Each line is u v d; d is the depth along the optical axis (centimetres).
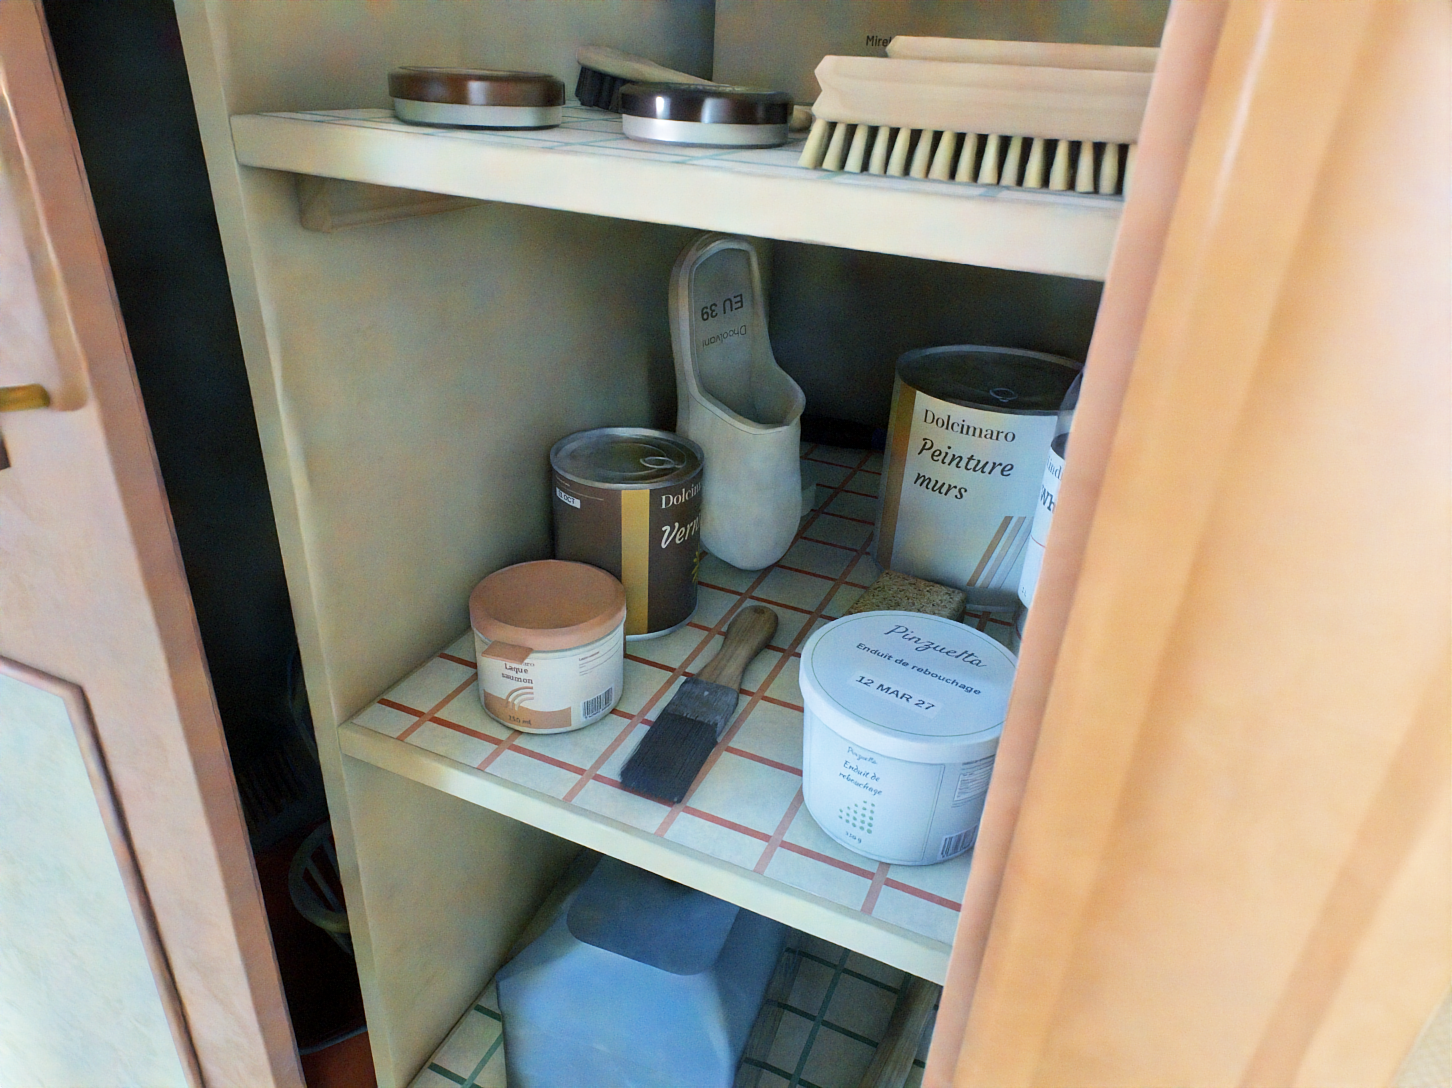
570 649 53.1
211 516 106.3
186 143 94.0
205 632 109.2
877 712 45.3
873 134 35.4
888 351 100.7
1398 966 21.0
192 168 95.1
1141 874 23.8
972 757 44.3
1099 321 19.9
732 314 65.8
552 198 36.1
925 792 45.4
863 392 103.7
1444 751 18.9
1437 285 16.6
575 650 53.2
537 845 82.8
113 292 41.1
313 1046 89.7
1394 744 19.9
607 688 56.5
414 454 56.3
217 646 111.2
